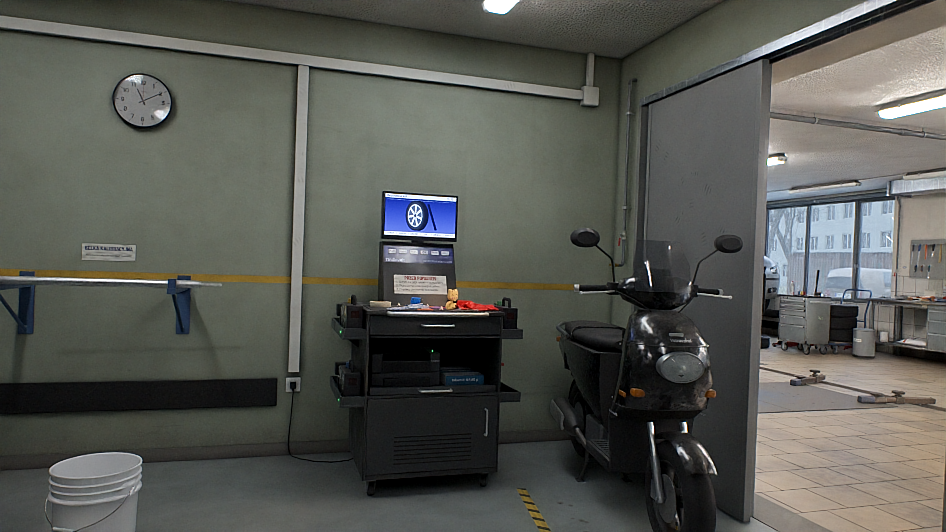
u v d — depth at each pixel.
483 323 3.237
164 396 3.527
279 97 3.694
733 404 3.042
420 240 3.635
